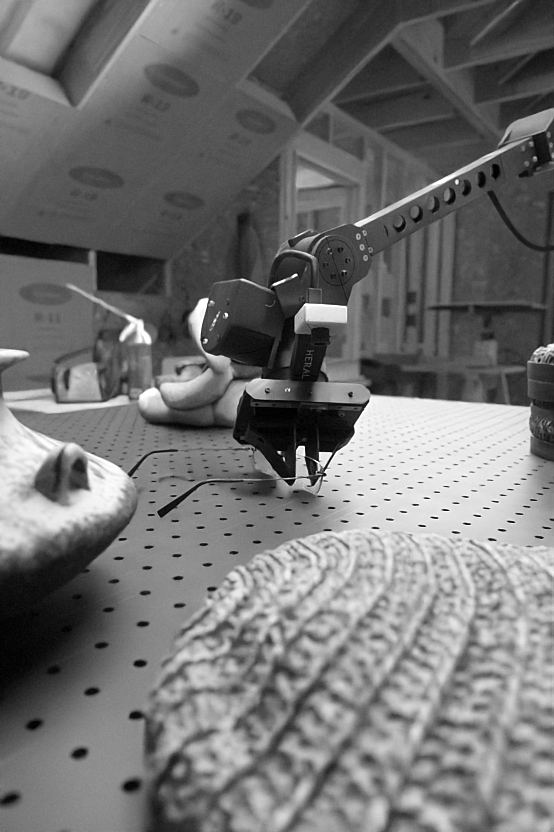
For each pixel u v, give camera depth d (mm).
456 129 4576
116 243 3474
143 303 3742
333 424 553
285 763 143
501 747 136
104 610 306
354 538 262
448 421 984
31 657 259
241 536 417
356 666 160
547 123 715
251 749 151
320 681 157
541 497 525
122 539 411
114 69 2388
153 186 3158
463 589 208
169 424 920
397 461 669
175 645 210
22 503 240
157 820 153
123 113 2626
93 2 2328
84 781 188
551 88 3651
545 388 675
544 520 460
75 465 267
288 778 140
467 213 5813
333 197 6547
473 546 264
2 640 273
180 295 3932
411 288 5325
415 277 5294
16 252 3496
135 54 2372
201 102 2776
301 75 3234
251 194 3540
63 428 871
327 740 143
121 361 1683
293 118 3238
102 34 2347
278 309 554
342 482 572
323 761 138
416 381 4769
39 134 2512
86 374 1676
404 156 4802
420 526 447
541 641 176
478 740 139
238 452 710
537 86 3692
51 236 3143
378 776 131
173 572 353
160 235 3609
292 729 150
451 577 219
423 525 447
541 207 5445
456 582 214
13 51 2307
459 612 191
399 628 174
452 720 146
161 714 172
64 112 2466
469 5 2735
